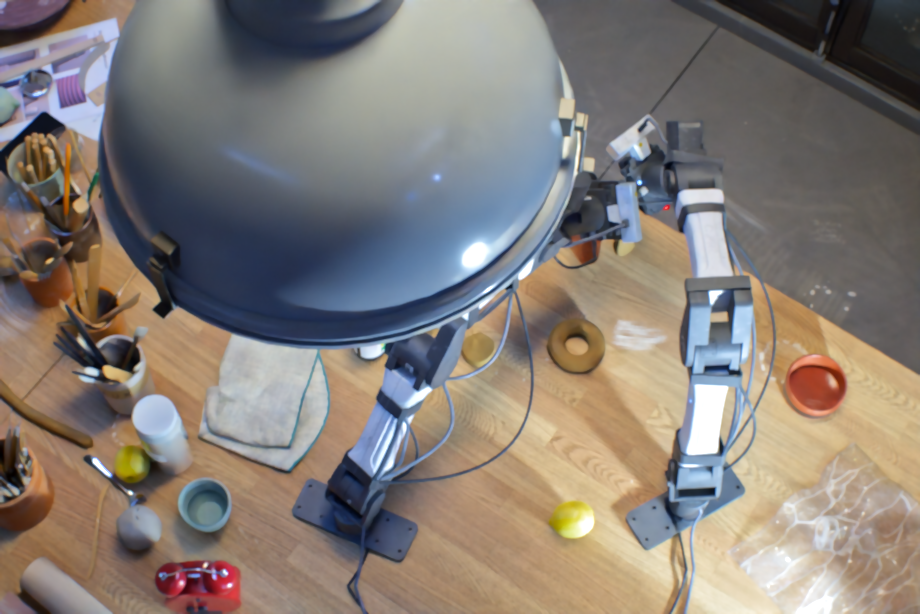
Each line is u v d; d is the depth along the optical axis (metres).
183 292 1.172
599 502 2.201
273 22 1.028
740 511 2.190
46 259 2.379
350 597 2.127
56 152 2.310
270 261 1.101
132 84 1.118
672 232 2.445
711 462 2.047
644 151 2.132
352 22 1.033
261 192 1.068
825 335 2.344
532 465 2.233
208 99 1.064
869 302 3.287
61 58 2.646
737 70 3.631
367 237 1.088
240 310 1.162
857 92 3.557
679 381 2.304
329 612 2.115
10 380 2.309
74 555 2.158
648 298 2.381
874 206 3.421
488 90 1.097
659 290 2.388
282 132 1.052
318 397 2.285
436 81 1.070
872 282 3.314
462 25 1.090
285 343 1.168
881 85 3.512
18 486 2.204
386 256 1.103
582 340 2.342
